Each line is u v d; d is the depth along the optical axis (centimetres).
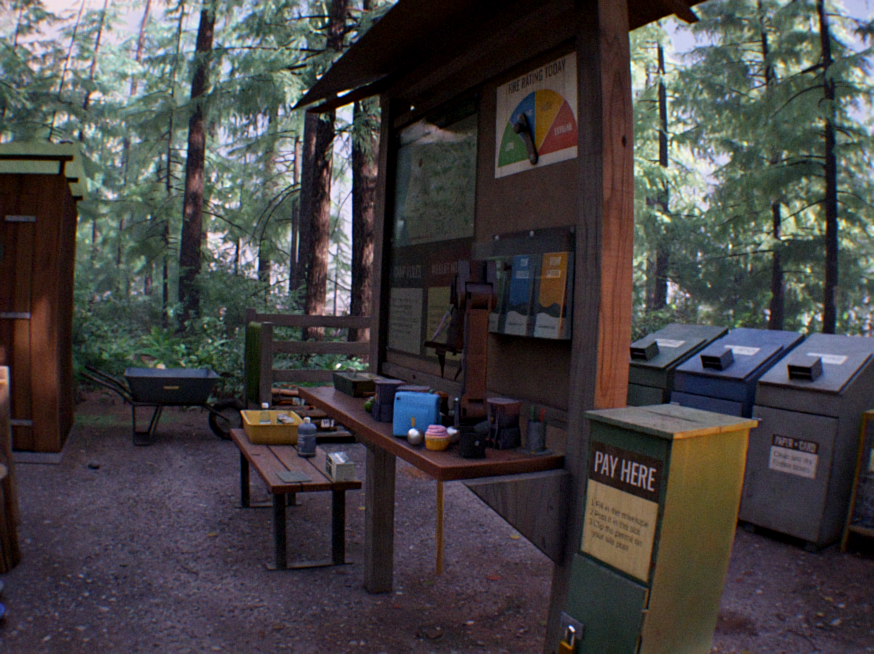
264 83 796.7
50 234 427.8
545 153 169.7
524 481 144.2
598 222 144.3
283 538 288.0
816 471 297.5
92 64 2206.5
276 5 1106.8
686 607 105.0
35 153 423.0
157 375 549.6
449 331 179.1
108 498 356.0
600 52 142.2
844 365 310.6
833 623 211.1
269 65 798.2
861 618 209.9
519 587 281.0
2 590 210.2
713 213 1719.0
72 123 2058.9
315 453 332.4
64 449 448.8
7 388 283.6
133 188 1543.9
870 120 2987.7
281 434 353.0
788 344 373.5
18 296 418.4
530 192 176.2
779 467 321.5
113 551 278.9
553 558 149.2
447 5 183.4
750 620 228.2
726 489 107.1
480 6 201.2
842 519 302.2
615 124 144.1
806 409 310.3
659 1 160.4
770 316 1779.5
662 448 101.5
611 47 143.4
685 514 102.4
